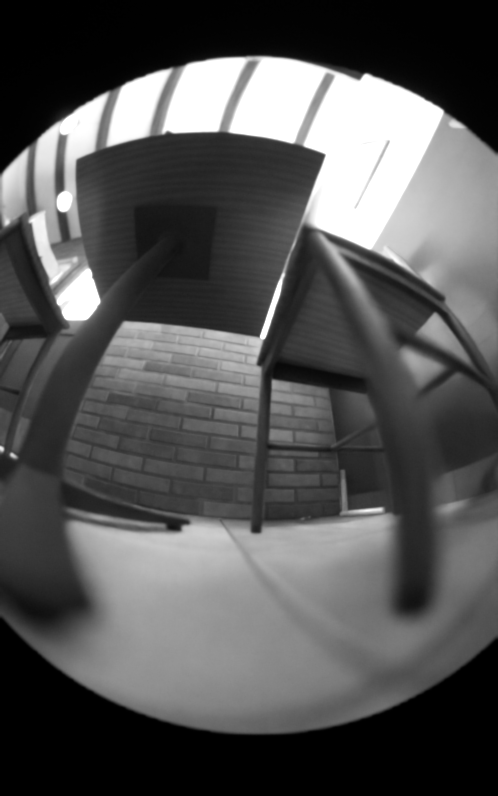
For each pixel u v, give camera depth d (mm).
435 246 384
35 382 682
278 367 568
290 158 269
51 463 153
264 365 560
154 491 651
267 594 91
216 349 1046
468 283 301
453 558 69
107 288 597
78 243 1444
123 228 407
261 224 453
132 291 319
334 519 593
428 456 71
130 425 742
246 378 997
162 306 710
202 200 379
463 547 76
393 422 87
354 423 822
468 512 168
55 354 795
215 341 1072
